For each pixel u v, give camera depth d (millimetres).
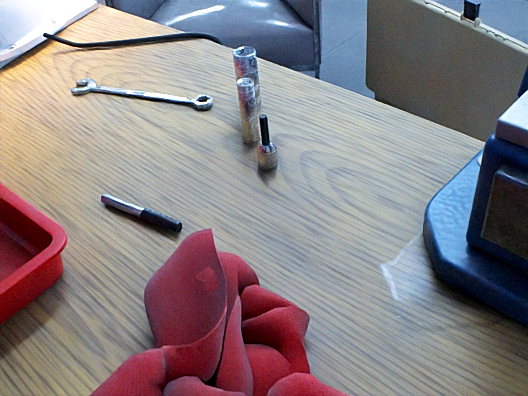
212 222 493
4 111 679
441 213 436
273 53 1910
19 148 615
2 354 419
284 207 495
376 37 1945
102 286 456
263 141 518
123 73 707
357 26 2767
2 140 632
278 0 1947
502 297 380
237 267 383
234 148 565
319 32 1850
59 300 450
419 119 564
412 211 473
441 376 363
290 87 634
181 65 702
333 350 388
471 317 392
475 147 523
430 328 390
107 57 745
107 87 677
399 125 560
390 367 373
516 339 375
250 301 390
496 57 1509
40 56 777
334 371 376
